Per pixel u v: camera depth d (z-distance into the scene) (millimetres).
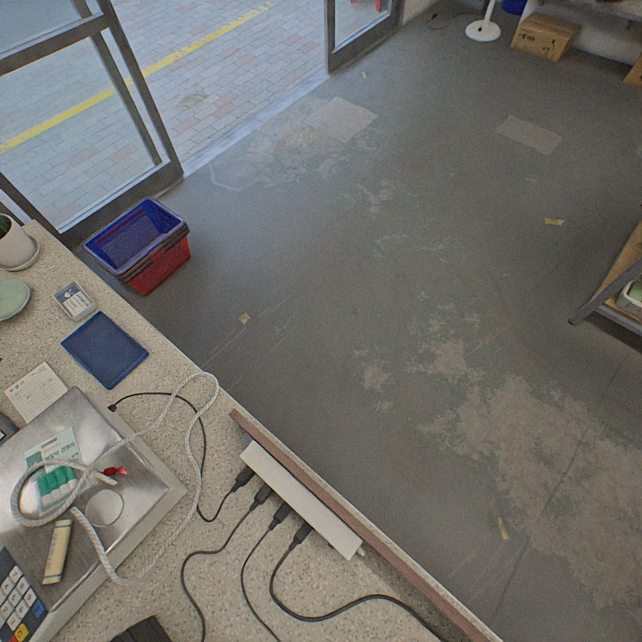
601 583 1427
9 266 1006
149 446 793
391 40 3308
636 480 1593
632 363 1841
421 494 1579
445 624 645
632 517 1528
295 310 2014
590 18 3001
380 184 2457
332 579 677
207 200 2414
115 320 940
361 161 2566
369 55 3200
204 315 2008
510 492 1577
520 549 1480
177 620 653
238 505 737
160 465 728
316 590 670
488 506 1553
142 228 2087
